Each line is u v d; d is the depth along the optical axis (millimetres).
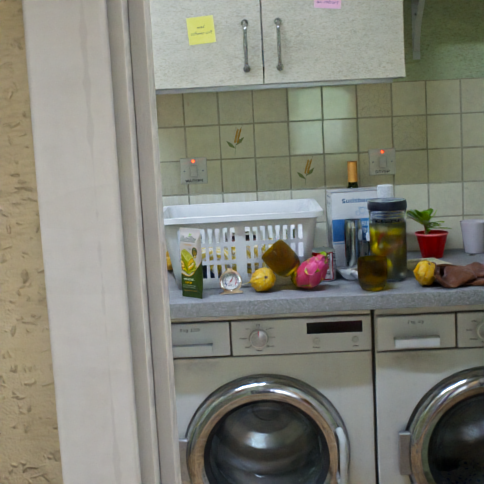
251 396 2441
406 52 2870
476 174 2922
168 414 686
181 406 2498
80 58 610
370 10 2541
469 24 2854
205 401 2503
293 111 2904
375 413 2514
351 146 2917
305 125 2910
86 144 618
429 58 2872
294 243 2758
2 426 665
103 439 649
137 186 650
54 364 642
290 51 2561
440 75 2879
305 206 2758
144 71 649
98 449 650
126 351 640
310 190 2940
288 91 2895
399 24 2545
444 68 2875
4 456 668
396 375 2453
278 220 2469
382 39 2552
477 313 2420
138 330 652
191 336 2464
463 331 2428
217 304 2366
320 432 2468
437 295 2352
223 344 2466
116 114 630
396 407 2466
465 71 2876
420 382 2455
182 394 2493
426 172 2925
